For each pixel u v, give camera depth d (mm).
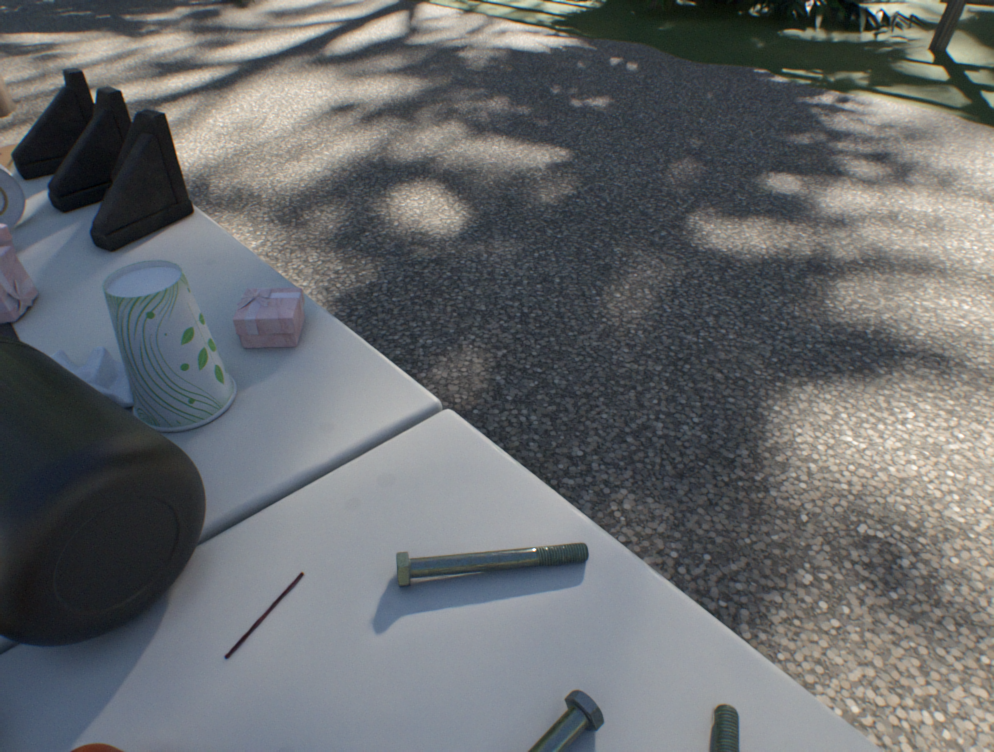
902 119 3583
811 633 1176
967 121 3558
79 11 6023
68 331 595
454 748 317
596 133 3349
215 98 3820
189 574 393
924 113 3672
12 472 297
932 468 1501
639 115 3598
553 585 389
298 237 2401
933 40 4980
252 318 554
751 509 1403
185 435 488
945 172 2962
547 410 1653
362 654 354
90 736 319
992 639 1169
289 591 385
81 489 301
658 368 1792
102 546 321
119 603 343
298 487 458
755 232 2461
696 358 1830
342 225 2482
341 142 3219
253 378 543
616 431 1594
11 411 326
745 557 1305
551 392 1709
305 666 349
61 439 311
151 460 330
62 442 310
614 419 1628
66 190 786
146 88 3986
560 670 348
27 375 357
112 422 335
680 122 3507
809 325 1965
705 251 2335
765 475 1481
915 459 1523
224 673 345
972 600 1231
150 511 338
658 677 345
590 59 4630
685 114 3621
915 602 1226
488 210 2594
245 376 545
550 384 1735
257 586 387
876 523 1374
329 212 2573
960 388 1732
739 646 359
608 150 3150
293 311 564
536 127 3417
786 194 2749
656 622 370
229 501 438
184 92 3919
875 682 1105
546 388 1721
